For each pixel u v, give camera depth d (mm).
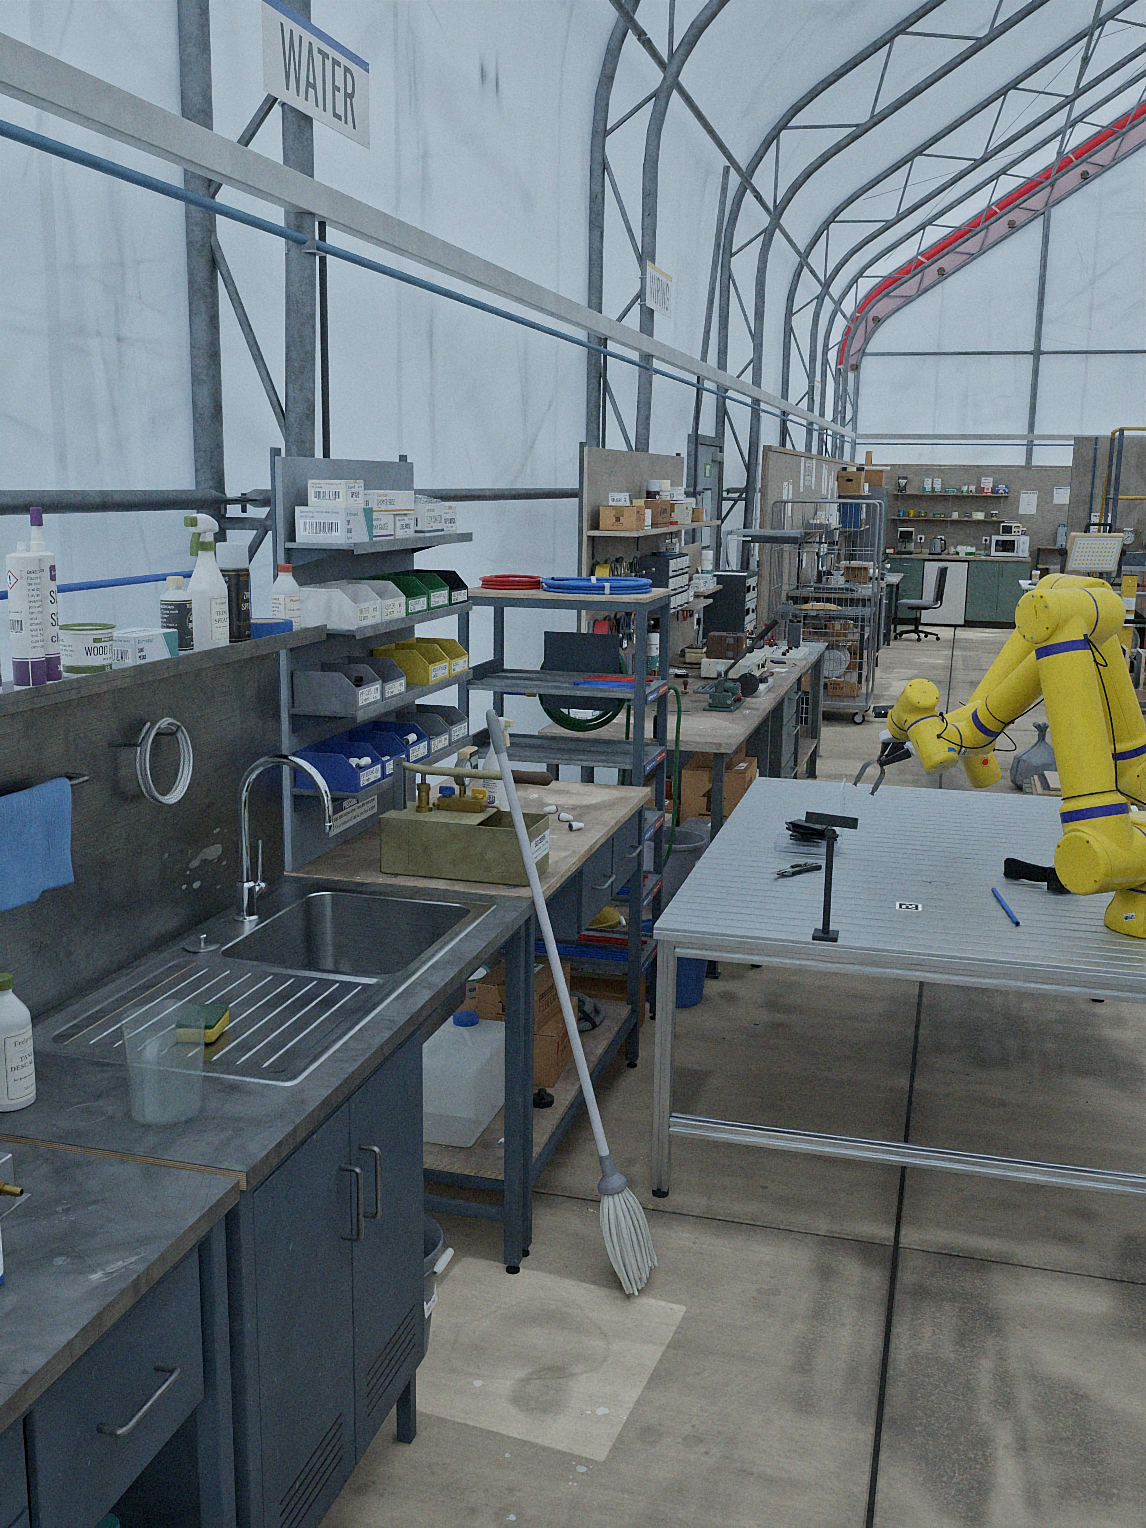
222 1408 1899
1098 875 3326
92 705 2508
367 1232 2361
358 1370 2363
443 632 5255
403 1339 2563
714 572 8469
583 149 6622
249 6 3598
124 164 3119
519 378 5925
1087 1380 2917
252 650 2815
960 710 4227
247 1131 2003
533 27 5734
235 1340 1955
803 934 3444
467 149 5166
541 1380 2892
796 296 14360
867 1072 4431
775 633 11309
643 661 4254
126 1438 1685
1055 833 4490
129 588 3248
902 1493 2582
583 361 6863
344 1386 2309
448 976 2639
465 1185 3353
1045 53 12703
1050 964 3258
